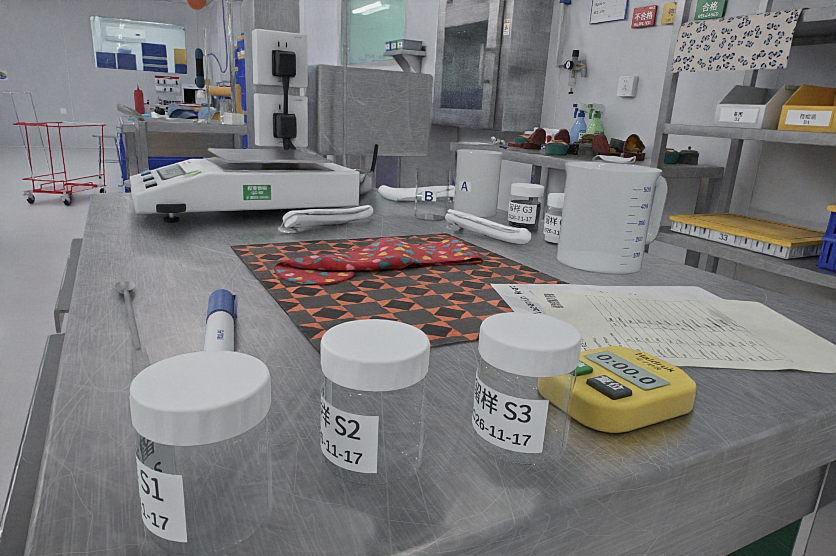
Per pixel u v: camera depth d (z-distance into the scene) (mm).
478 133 3651
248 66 992
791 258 1606
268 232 679
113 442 256
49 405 377
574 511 234
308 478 238
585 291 508
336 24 5708
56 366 430
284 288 475
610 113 2669
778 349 402
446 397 312
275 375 326
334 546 203
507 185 3426
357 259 547
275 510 219
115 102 9800
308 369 336
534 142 2582
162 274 498
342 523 214
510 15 2862
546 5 2924
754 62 1543
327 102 1028
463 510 224
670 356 381
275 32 923
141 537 202
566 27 2875
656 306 482
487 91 3035
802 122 1502
